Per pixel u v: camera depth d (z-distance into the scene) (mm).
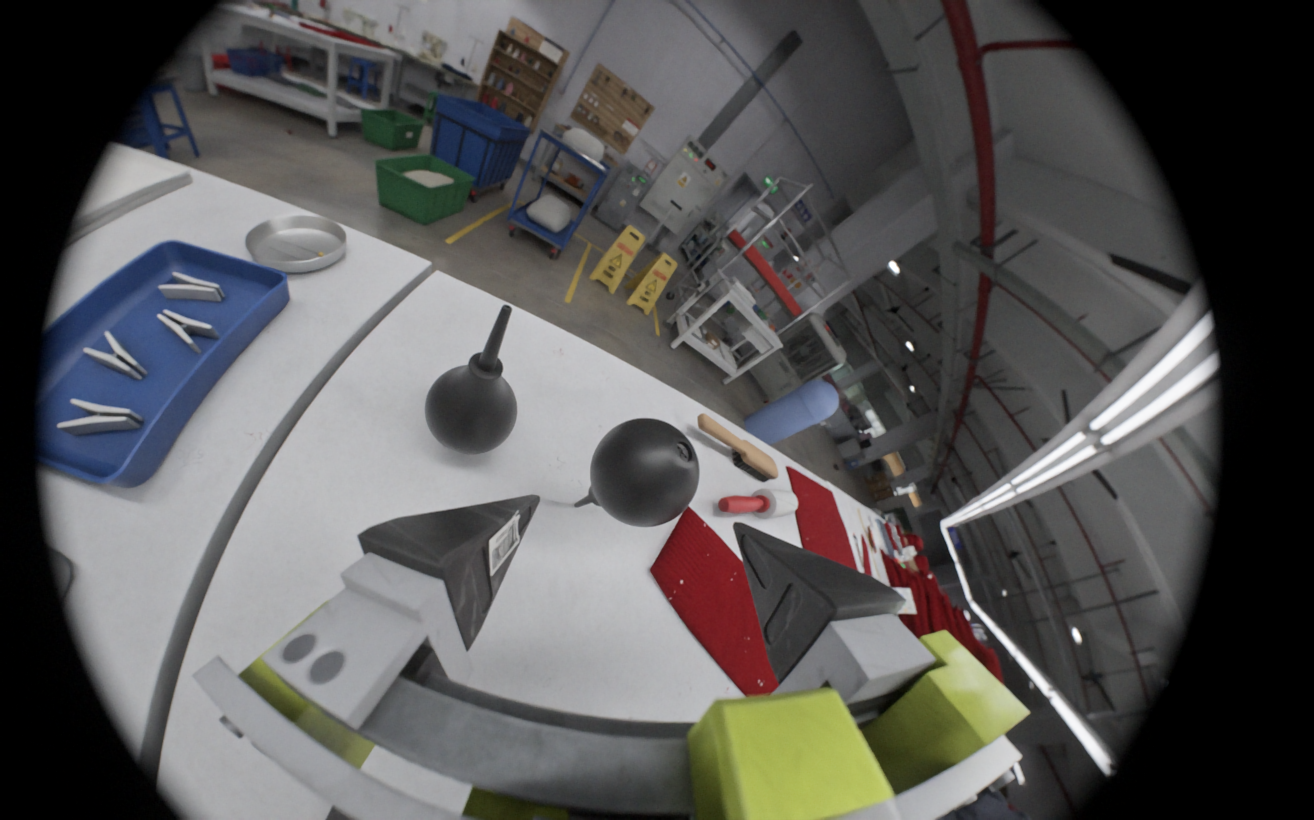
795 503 378
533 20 1342
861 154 2342
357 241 162
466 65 1642
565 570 168
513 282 1561
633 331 2226
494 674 110
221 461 64
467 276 1330
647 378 348
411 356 164
